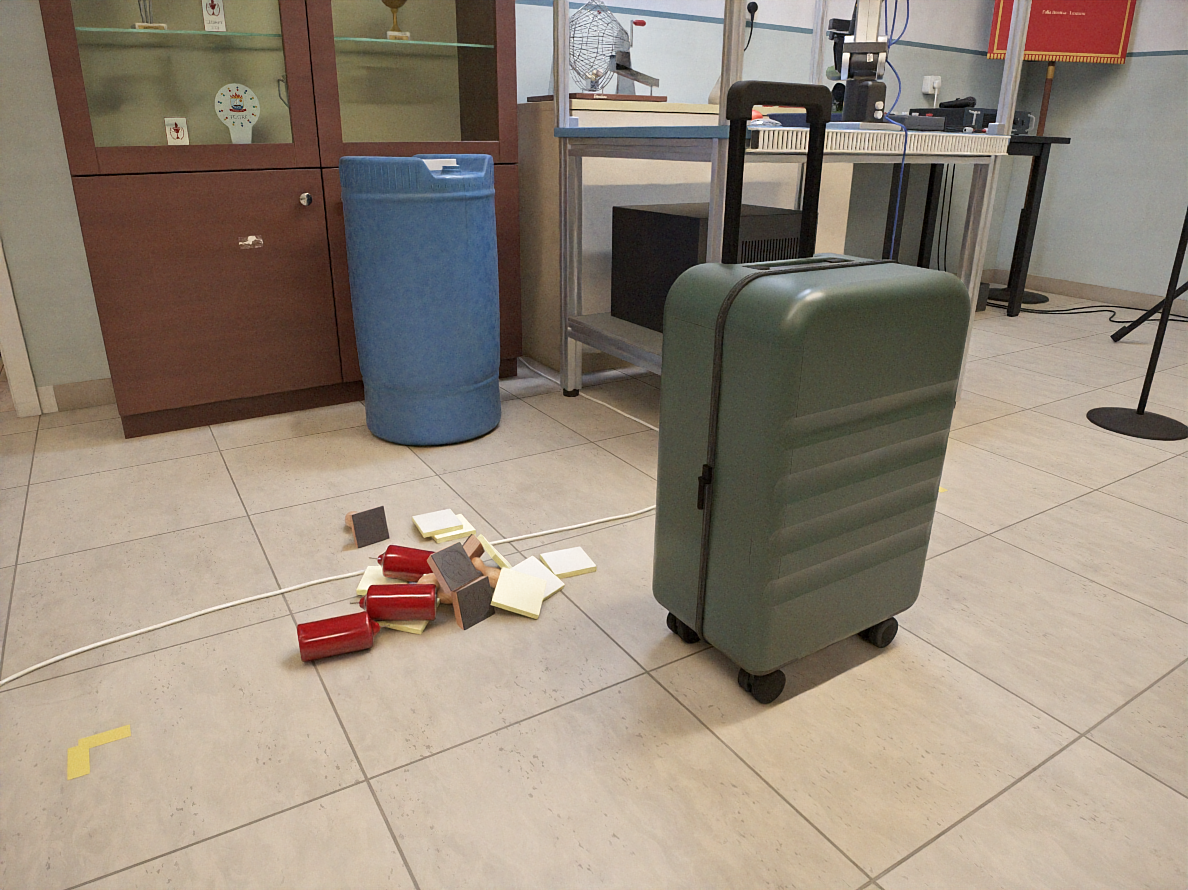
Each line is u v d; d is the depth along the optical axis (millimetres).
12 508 1567
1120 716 1008
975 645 1159
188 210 1816
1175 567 1369
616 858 812
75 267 2050
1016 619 1222
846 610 1040
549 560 1374
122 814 853
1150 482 1719
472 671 1102
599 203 2296
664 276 1942
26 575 1325
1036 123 3823
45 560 1373
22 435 1957
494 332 1906
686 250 1850
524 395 2278
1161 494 1660
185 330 1895
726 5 1428
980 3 3489
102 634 1170
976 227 2006
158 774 910
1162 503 1617
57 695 1037
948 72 3518
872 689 1067
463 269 1766
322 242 1998
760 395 872
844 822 855
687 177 2425
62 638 1158
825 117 1009
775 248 1932
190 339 1907
